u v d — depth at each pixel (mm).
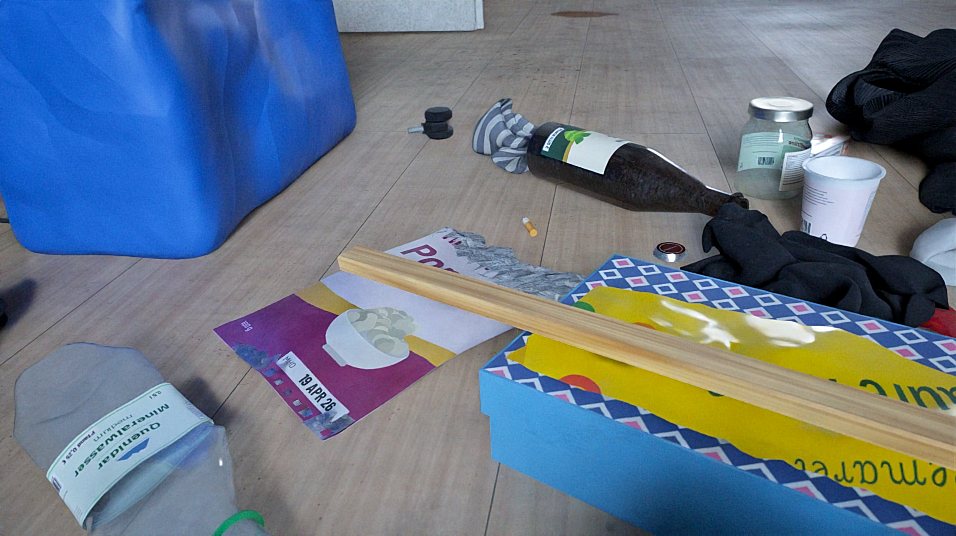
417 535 362
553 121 1041
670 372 348
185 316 572
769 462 307
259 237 708
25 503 393
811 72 1255
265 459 417
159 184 630
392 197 791
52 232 671
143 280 633
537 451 382
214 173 662
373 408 451
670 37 1633
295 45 893
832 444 306
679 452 319
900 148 868
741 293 439
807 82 1190
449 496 385
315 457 417
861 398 304
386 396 459
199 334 546
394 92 1252
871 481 288
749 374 328
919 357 371
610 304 423
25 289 627
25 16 591
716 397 340
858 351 366
